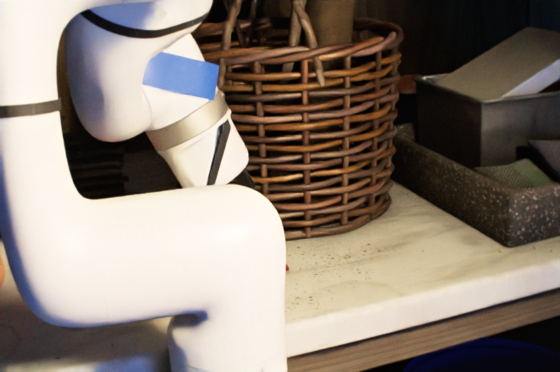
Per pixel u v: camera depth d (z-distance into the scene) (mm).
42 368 602
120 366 613
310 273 754
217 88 717
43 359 615
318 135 795
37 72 437
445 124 962
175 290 474
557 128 929
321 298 703
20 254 449
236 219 484
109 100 623
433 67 1331
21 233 444
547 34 986
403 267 757
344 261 777
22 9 422
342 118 801
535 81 907
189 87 684
